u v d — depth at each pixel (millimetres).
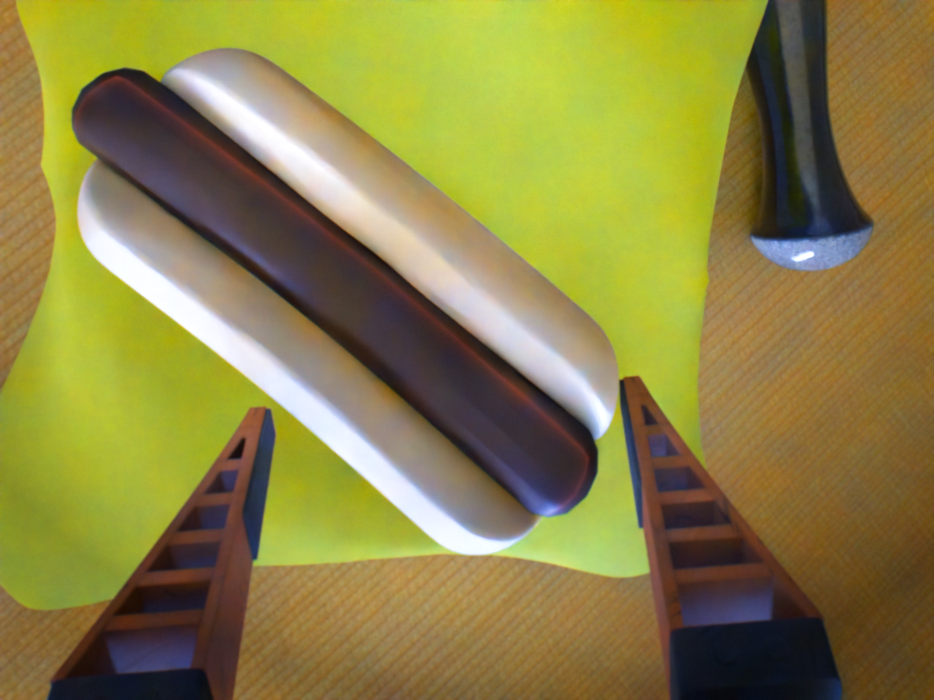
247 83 283
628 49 400
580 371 272
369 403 281
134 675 222
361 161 288
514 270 286
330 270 284
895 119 642
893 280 641
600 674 602
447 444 281
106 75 282
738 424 620
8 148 539
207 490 265
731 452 619
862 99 638
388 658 577
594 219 399
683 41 409
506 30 391
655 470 261
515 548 397
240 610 251
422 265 285
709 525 255
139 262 278
